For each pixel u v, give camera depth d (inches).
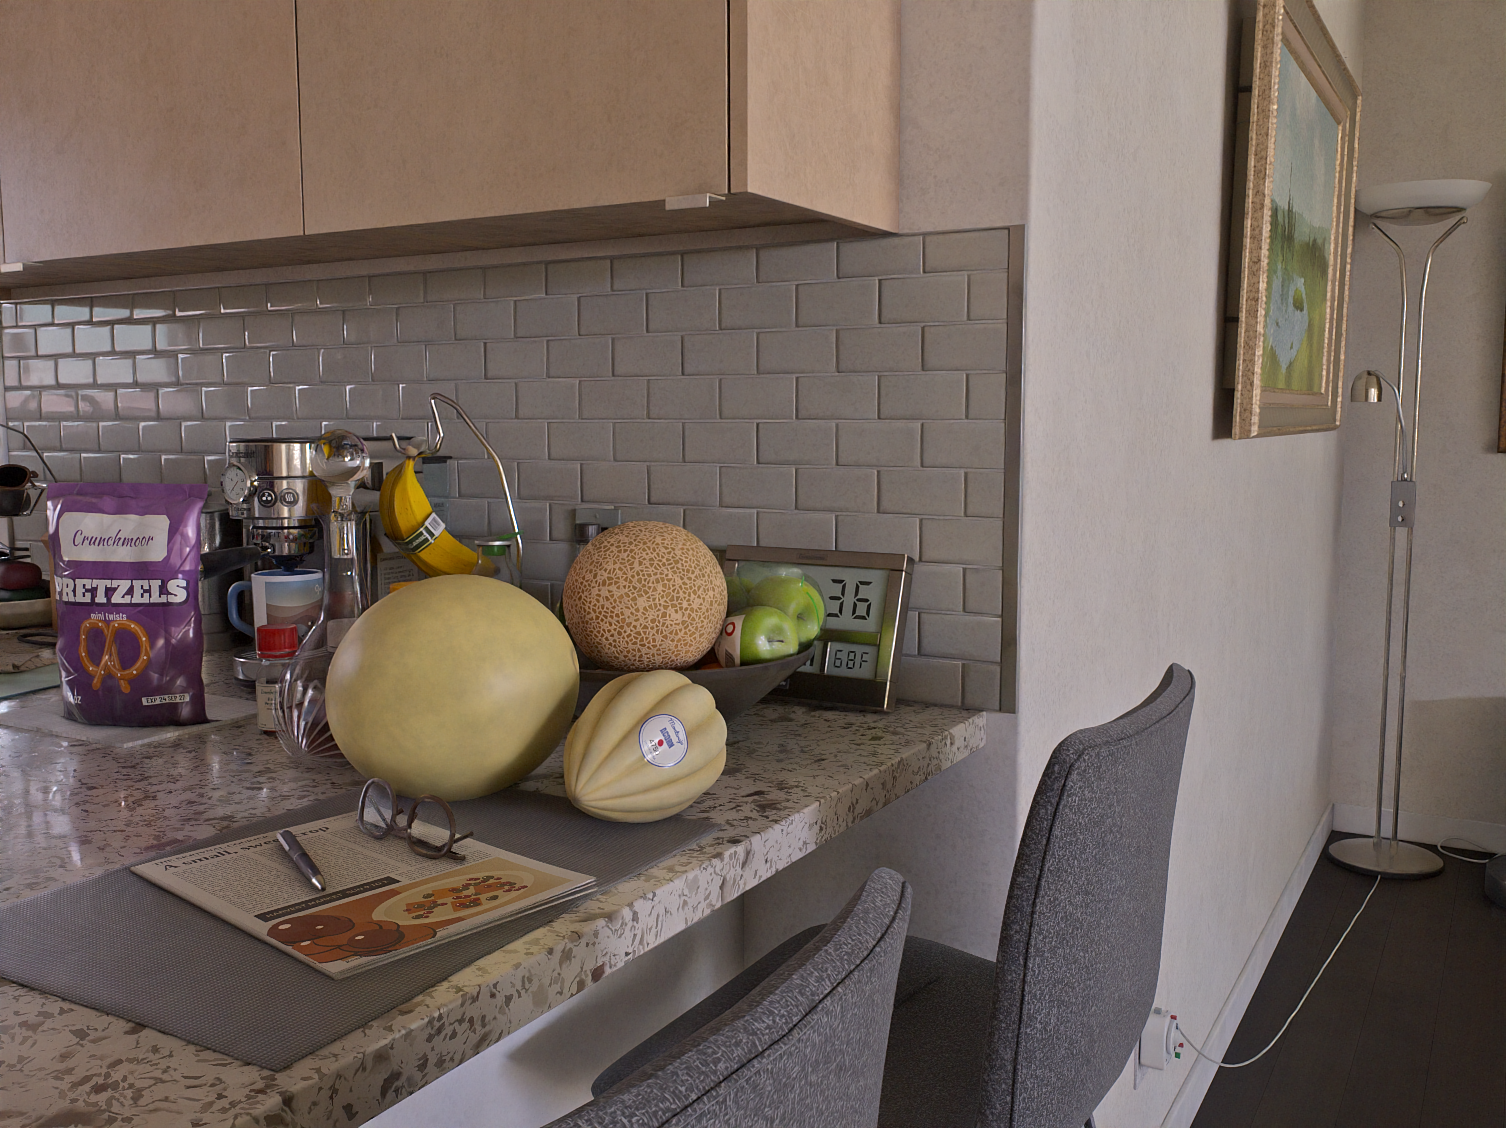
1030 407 55.75
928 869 59.84
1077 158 59.53
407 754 41.39
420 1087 28.38
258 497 60.59
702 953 61.79
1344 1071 99.03
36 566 81.88
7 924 33.48
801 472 60.77
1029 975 38.38
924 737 52.88
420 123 53.69
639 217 57.95
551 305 67.02
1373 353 149.76
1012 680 56.61
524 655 41.99
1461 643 148.07
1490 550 145.80
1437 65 143.99
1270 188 84.30
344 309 74.33
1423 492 148.55
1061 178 57.71
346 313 74.18
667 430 64.22
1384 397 149.62
